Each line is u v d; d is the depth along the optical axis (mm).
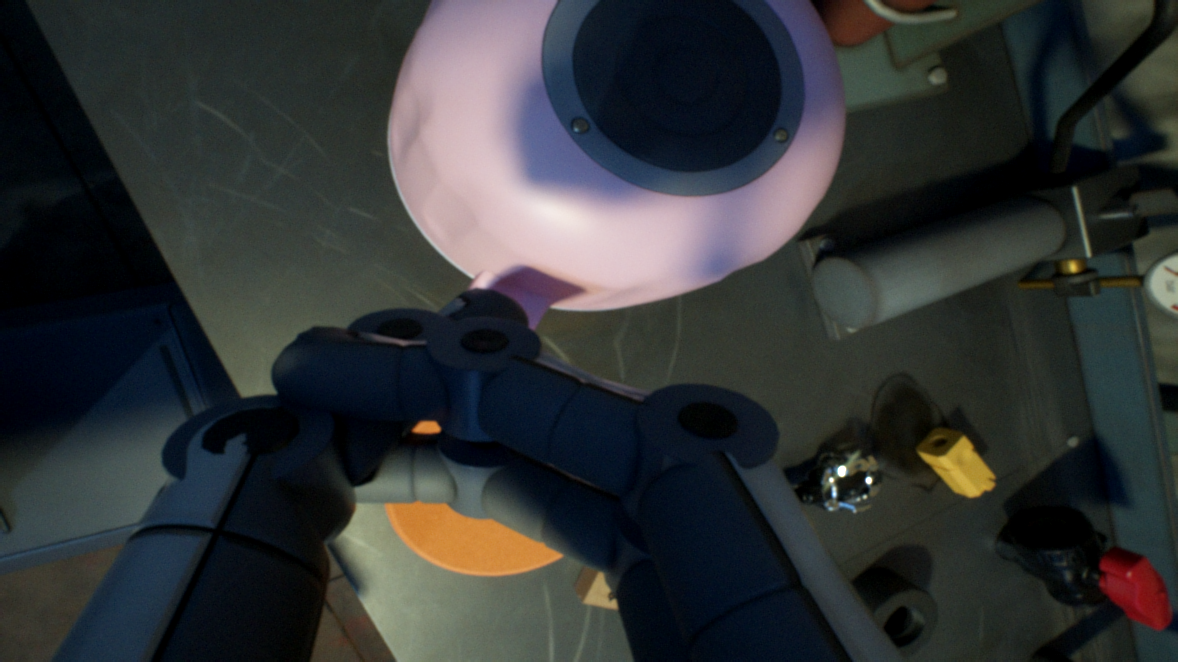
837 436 478
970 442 530
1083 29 451
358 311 352
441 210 221
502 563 372
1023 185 519
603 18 175
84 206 1011
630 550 79
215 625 51
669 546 59
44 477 816
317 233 341
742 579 51
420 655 382
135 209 1037
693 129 188
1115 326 524
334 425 77
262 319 335
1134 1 469
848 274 396
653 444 66
